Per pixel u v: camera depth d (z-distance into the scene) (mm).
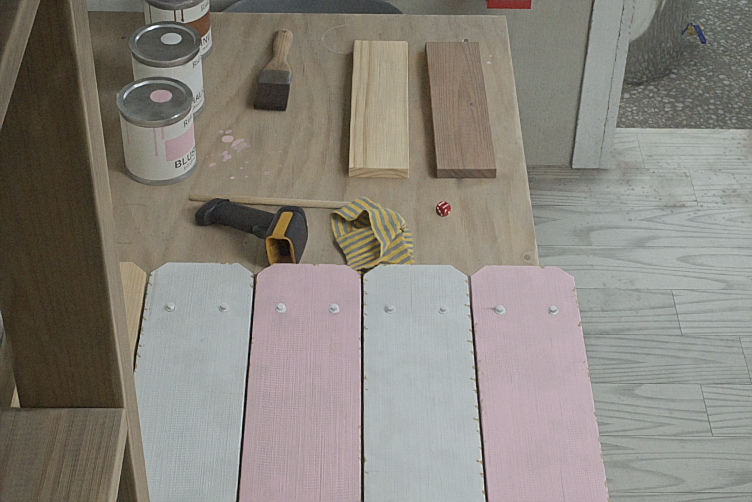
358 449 1767
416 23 2531
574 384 1852
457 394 1837
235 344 1897
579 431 1794
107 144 2264
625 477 2816
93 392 886
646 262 3278
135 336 1905
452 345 1901
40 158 770
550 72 3358
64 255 814
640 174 3513
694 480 2813
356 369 1866
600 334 3106
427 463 1753
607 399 2967
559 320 1938
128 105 2144
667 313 3156
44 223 799
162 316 1933
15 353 864
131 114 2121
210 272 1998
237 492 1760
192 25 2384
